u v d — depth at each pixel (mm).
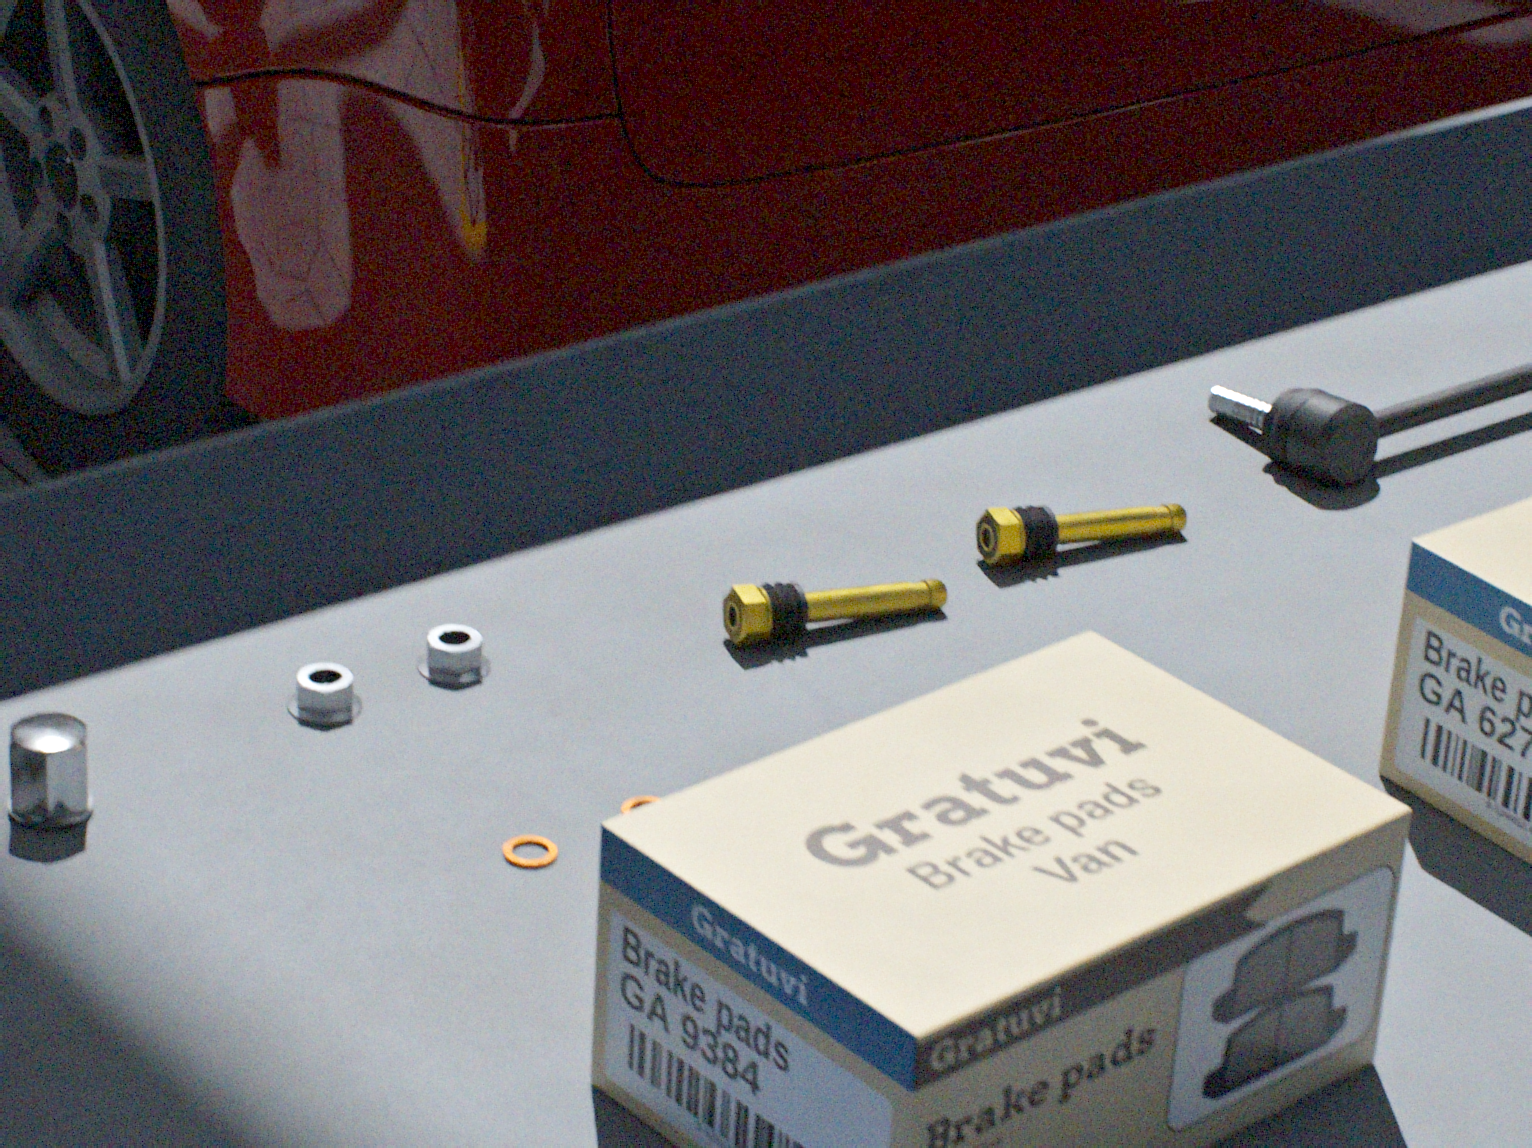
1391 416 1380
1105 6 3541
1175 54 3614
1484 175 809
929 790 1026
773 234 3442
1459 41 3839
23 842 1128
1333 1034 1048
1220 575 1306
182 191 3687
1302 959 1024
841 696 1224
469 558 688
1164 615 1280
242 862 1125
